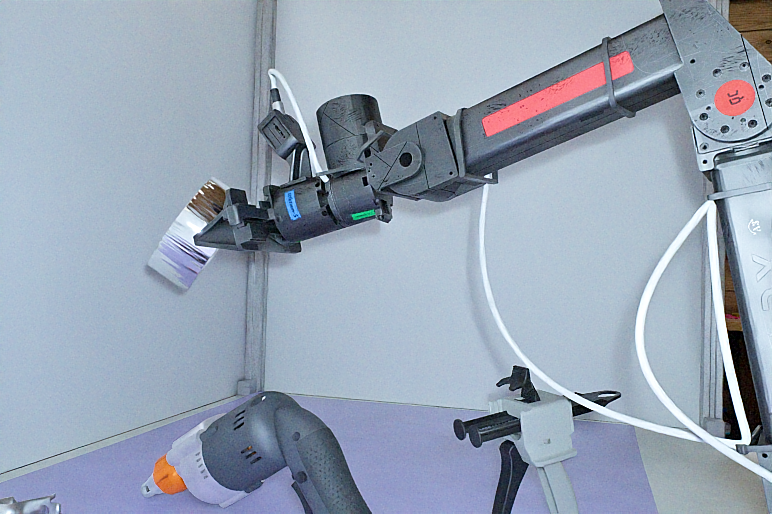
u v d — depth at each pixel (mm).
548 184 1163
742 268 438
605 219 1134
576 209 1148
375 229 1254
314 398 1246
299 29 1313
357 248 1263
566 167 1155
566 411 565
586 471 826
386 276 1244
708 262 1057
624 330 1119
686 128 1101
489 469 822
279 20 1326
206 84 1143
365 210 616
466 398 1193
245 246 622
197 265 687
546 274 1159
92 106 881
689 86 444
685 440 1004
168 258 688
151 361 1013
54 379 828
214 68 1166
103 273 908
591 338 1134
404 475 788
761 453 424
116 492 701
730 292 2826
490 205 1192
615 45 487
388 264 1244
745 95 426
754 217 435
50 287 818
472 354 1193
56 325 829
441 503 696
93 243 888
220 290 1200
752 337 434
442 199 610
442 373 1207
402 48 1249
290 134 640
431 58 1232
